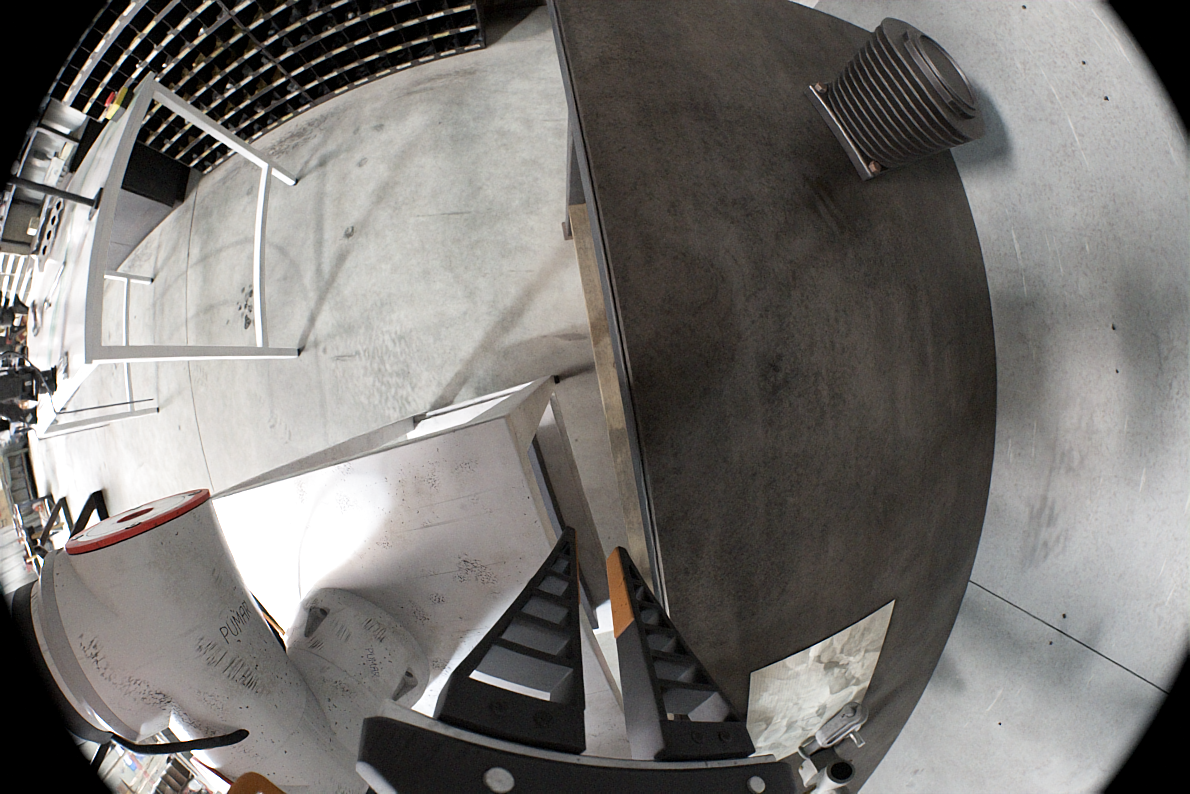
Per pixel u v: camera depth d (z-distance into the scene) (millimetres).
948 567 368
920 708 417
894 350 313
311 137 966
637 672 95
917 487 335
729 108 271
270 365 1047
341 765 102
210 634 74
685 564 303
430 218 1087
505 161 1098
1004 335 323
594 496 1236
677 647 112
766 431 300
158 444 946
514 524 249
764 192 282
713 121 271
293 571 229
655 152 268
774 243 287
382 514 237
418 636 248
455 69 1023
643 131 265
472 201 1100
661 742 66
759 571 314
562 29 245
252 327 1019
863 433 315
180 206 848
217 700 57
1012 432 324
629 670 99
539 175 1118
